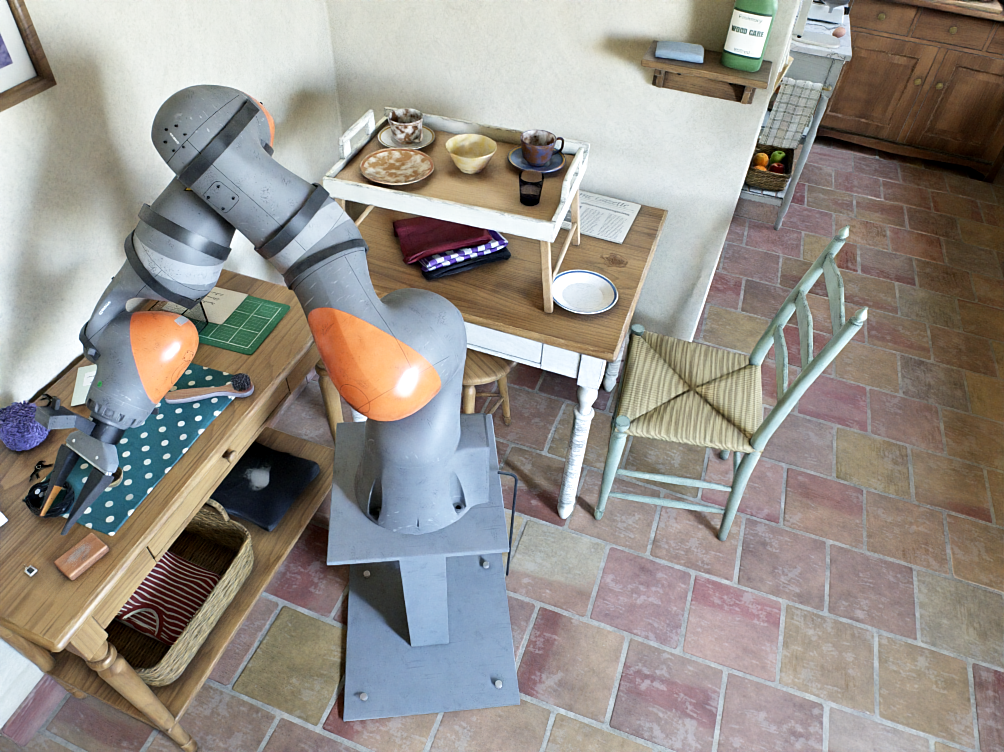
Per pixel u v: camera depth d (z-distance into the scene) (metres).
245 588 1.664
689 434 1.761
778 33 1.575
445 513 1.244
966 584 1.980
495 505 1.299
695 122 1.785
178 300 1.035
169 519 1.230
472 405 1.983
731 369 1.945
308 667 1.732
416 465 1.156
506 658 1.761
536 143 1.614
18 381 1.307
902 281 3.050
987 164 3.725
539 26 1.756
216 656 1.543
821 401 2.490
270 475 1.854
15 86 1.129
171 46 1.437
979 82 3.475
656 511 2.121
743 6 1.476
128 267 1.016
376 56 1.971
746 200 3.484
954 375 2.624
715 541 2.051
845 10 2.941
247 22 1.638
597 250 1.798
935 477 2.261
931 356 2.698
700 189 1.907
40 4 1.135
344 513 1.271
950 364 2.667
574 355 1.595
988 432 2.417
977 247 3.290
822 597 1.934
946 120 3.652
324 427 2.295
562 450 2.274
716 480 2.214
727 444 1.744
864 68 3.627
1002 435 2.410
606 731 1.656
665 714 1.689
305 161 2.050
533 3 1.722
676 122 1.803
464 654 1.764
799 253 3.166
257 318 1.530
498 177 1.563
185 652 1.489
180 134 0.872
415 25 1.867
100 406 1.069
